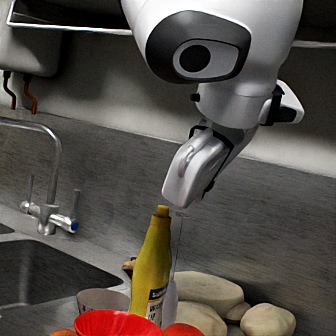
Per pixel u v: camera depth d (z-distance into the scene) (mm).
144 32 575
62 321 937
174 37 554
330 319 1034
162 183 1300
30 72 1471
